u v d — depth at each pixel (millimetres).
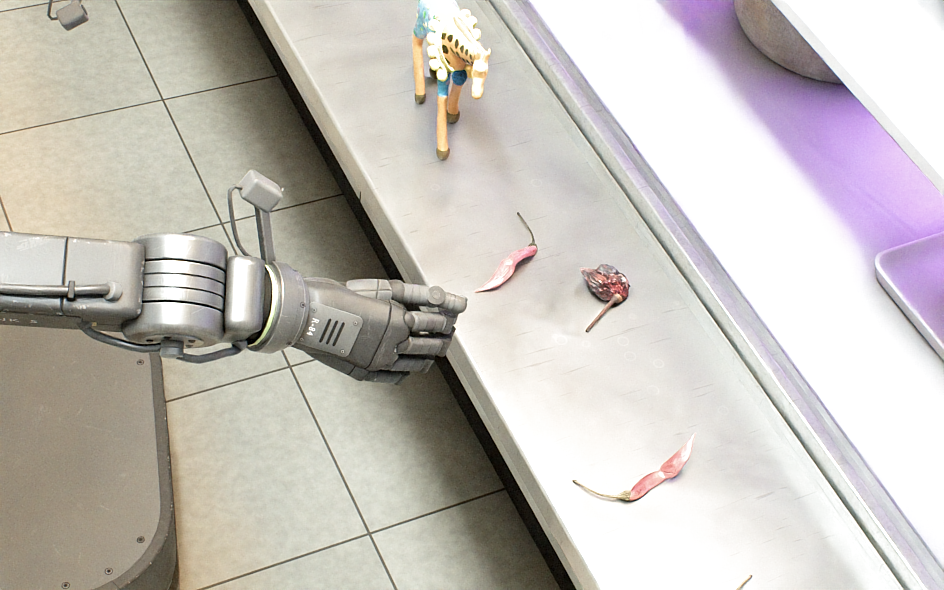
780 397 1259
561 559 1918
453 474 2093
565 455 1229
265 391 2150
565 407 1262
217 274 1017
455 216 1393
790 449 1255
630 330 1326
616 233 1402
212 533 1989
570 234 1395
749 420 1275
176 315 992
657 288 1362
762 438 1264
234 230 1039
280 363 2186
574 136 1473
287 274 1052
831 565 1188
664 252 1371
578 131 1465
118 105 2501
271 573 1960
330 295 1069
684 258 1347
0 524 1681
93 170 2398
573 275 1361
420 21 1426
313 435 2110
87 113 2481
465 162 1442
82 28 2617
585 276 1342
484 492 2079
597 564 1165
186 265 1001
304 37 1536
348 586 1960
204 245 1011
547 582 1997
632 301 1349
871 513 1183
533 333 1311
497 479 2096
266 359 2188
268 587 1946
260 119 2517
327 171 2455
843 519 1209
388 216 1385
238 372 2167
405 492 2065
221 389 2144
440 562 1999
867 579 1184
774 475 1240
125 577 1656
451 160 1442
